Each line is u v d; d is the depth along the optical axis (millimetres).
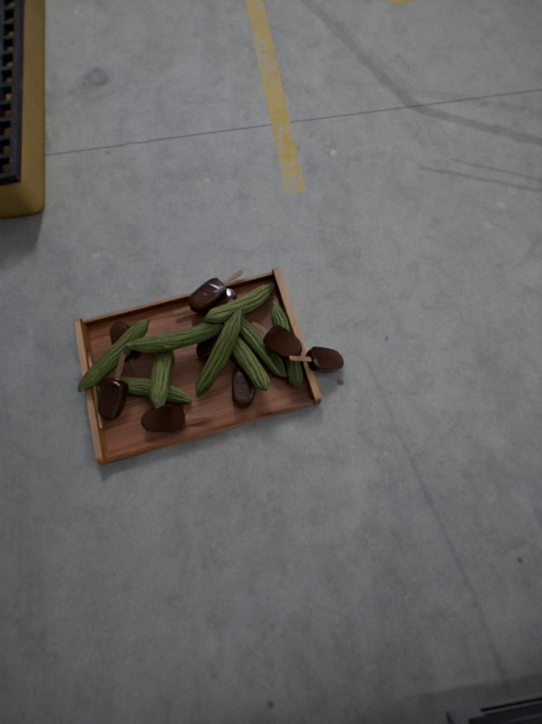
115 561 738
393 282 900
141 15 1146
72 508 765
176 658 694
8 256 923
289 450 794
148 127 1029
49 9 1155
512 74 1076
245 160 998
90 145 1013
